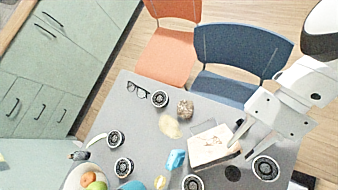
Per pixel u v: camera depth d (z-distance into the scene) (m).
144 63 1.120
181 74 0.999
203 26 0.645
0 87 1.027
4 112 1.088
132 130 0.685
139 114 0.697
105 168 0.674
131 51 1.816
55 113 1.391
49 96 1.299
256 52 0.647
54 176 0.969
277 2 1.427
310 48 0.189
